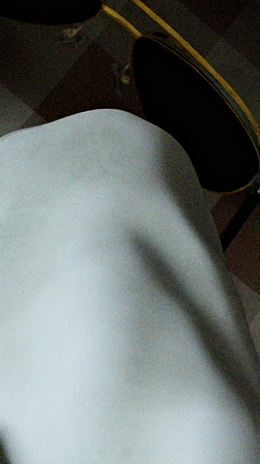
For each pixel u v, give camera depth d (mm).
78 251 132
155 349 110
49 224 147
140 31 327
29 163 158
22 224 149
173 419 97
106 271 124
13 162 160
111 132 161
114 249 131
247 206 284
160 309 118
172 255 138
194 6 335
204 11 336
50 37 316
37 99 311
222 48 335
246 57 338
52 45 316
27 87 310
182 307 122
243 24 340
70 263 129
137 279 123
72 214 146
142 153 160
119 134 161
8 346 121
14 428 103
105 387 102
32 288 131
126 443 95
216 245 168
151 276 126
